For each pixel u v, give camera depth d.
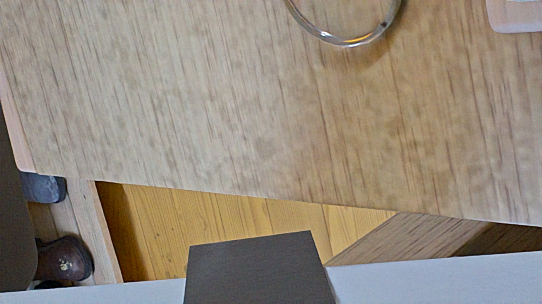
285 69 0.242
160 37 0.274
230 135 0.268
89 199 1.892
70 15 0.302
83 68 0.309
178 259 1.942
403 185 0.228
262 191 0.267
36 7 0.315
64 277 1.993
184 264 1.933
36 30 0.320
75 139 0.329
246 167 0.268
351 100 0.230
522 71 0.193
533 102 0.194
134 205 1.984
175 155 0.290
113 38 0.290
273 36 0.241
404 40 0.212
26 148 0.357
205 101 0.270
